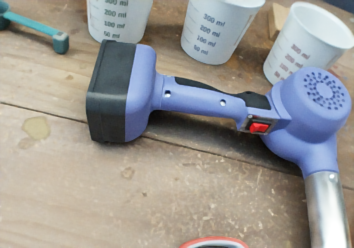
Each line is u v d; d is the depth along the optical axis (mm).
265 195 278
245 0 340
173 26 396
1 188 228
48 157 252
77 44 337
